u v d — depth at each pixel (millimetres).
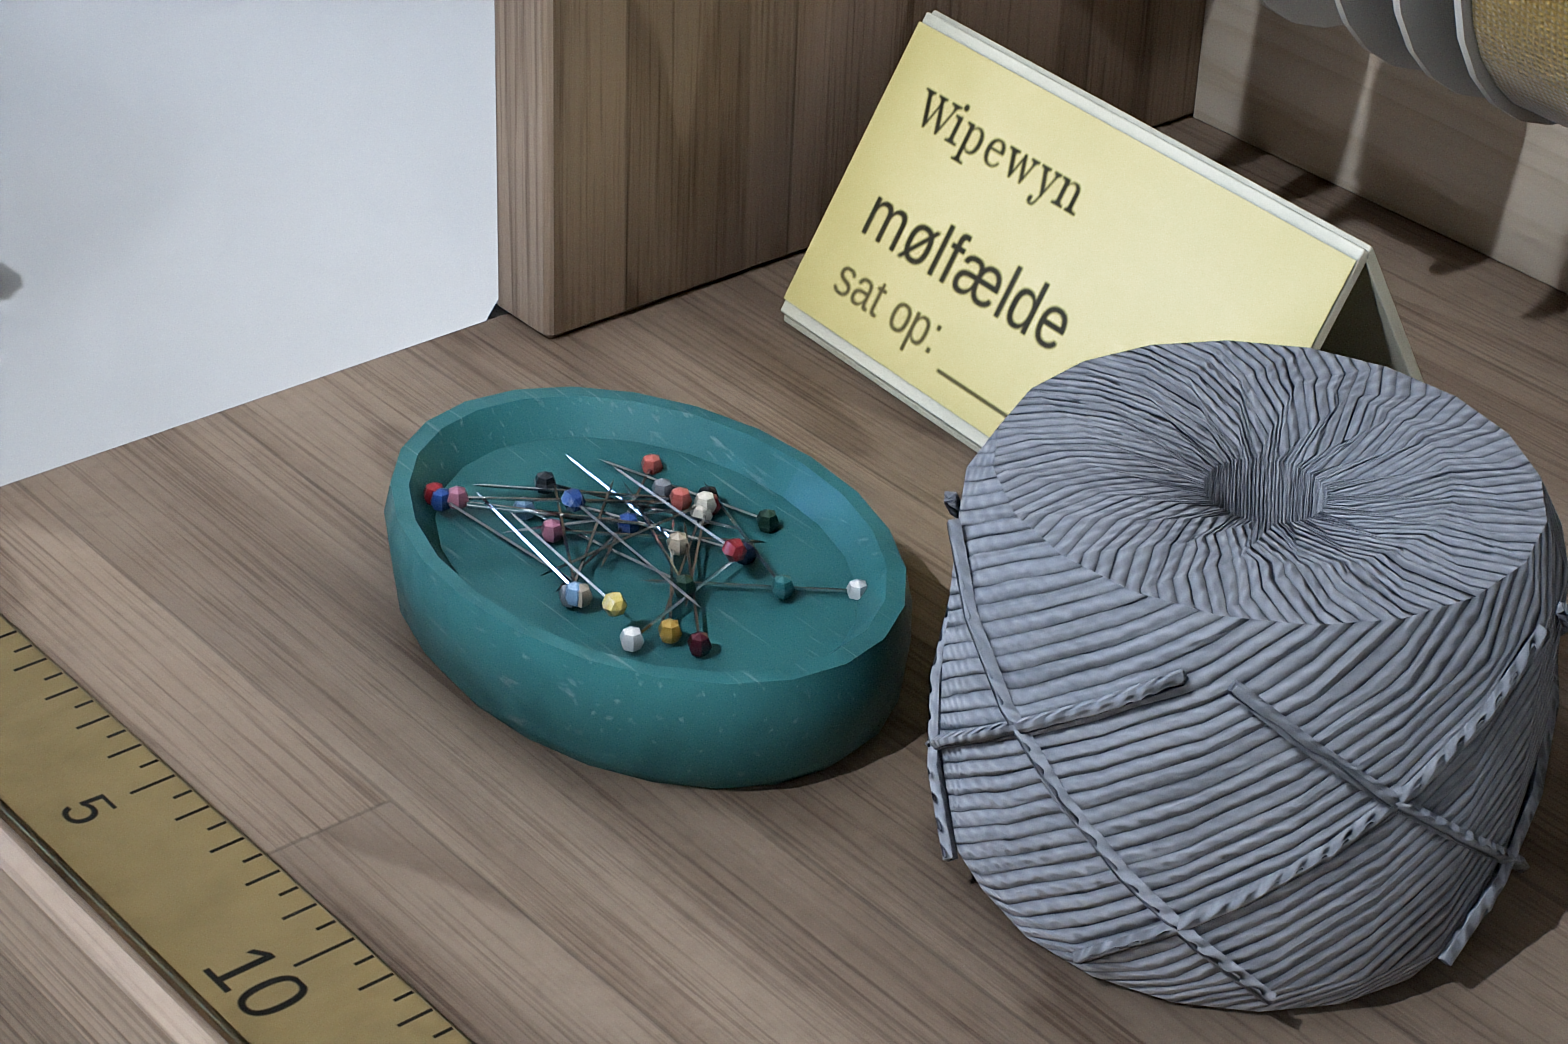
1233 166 705
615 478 551
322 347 927
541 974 463
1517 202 661
